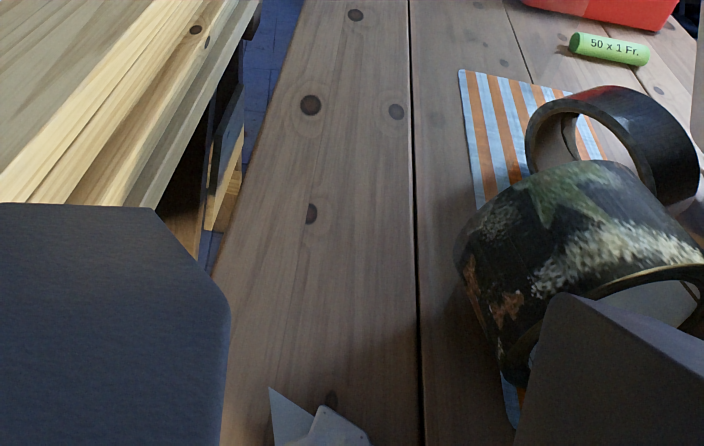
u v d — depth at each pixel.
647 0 0.590
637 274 0.200
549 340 0.060
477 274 0.241
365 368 0.252
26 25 0.275
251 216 0.316
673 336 0.052
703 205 0.382
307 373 0.246
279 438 0.215
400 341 0.265
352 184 0.350
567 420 0.053
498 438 0.235
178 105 0.346
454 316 0.281
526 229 0.227
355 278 0.291
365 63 0.475
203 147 0.610
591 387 0.051
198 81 0.375
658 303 0.252
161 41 0.338
